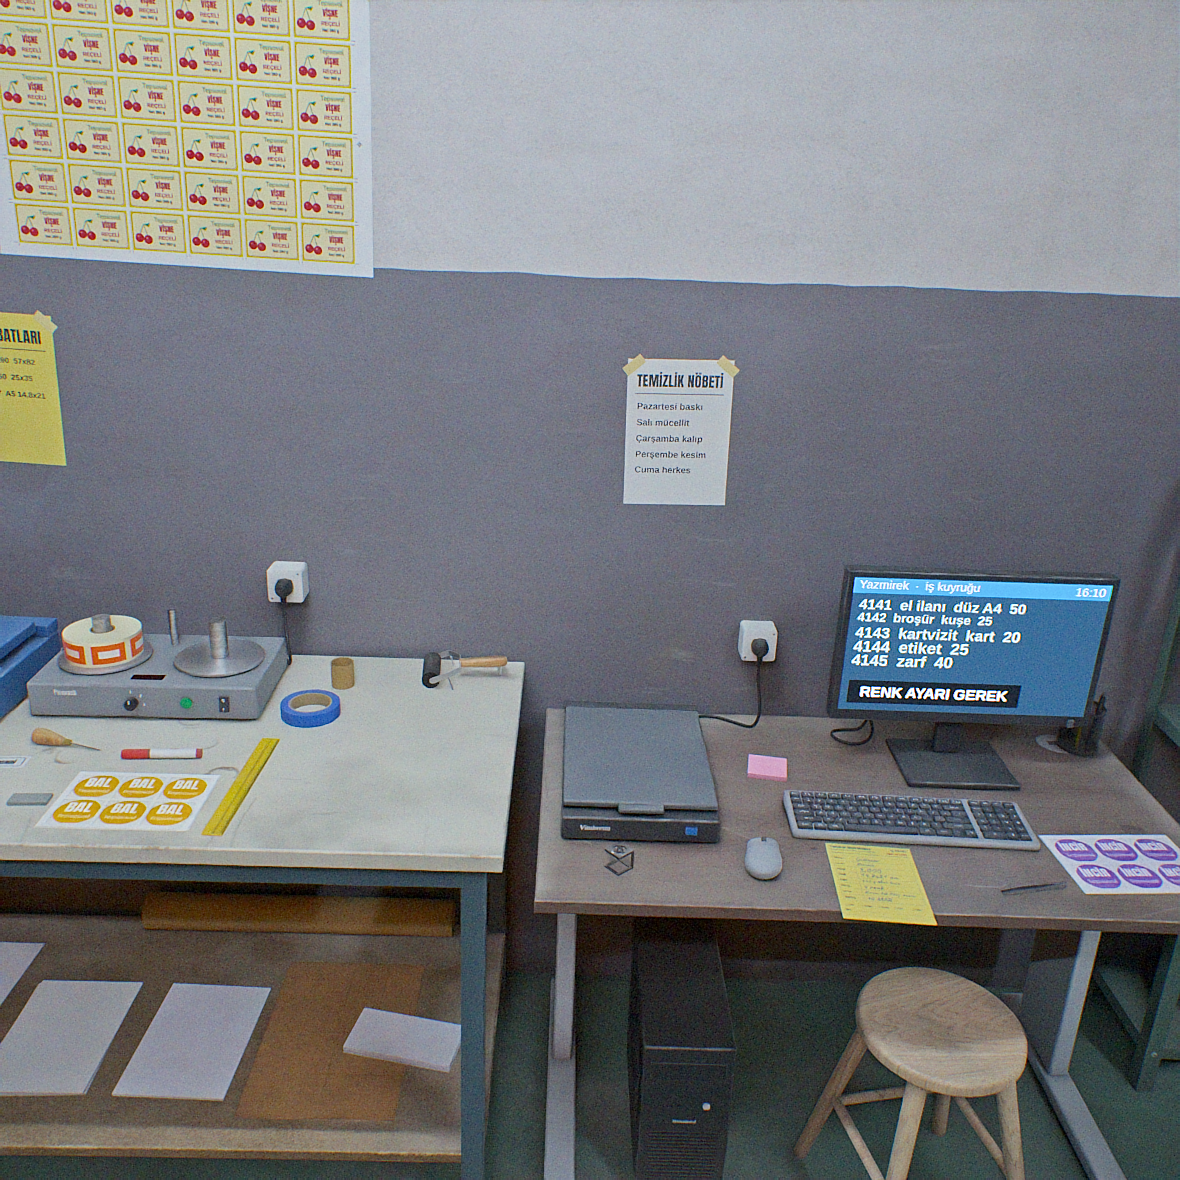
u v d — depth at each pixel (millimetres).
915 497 2255
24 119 1999
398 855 1692
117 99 1986
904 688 2160
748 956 2671
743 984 2678
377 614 2347
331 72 1970
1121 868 1917
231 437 2209
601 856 1891
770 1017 2577
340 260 2085
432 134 2007
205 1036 2215
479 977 1825
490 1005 2328
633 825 1918
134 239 2072
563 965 2286
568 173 2031
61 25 1944
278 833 1731
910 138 2011
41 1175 2121
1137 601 2338
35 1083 2088
